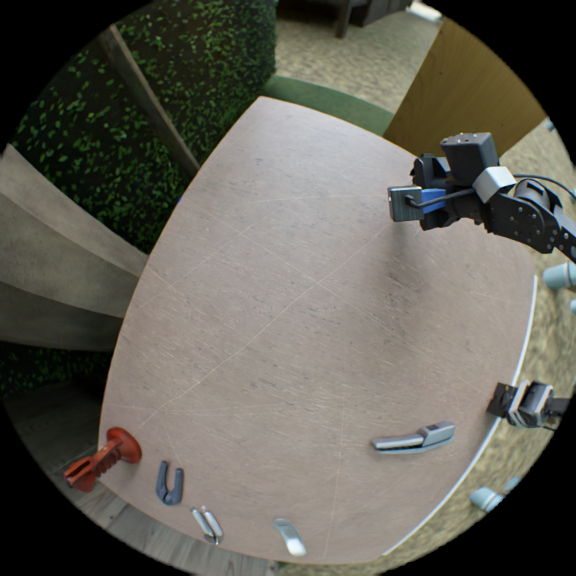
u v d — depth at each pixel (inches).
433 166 10.51
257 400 14.55
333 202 16.48
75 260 12.35
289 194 16.51
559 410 4.85
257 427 14.25
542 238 4.99
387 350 15.10
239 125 17.47
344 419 14.39
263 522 12.61
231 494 13.17
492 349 15.04
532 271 16.20
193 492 13.03
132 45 11.81
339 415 14.44
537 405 7.74
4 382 9.36
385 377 14.83
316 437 14.18
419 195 9.28
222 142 17.18
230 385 14.67
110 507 11.86
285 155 17.00
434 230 16.38
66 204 11.73
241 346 15.05
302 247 15.99
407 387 14.71
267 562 13.09
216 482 13.35
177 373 14.68
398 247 16.11
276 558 11.29
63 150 13.81
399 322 15.37
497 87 11.86
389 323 15.36
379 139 17.51
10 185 4.87
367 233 16.20
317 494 13.30
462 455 13.47
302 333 15.22
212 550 13.09
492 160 6.23
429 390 14.64
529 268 16.24
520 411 9.11
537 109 8.43
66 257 11.32
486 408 14.19
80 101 11.77
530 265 16.29
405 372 14.87
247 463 13.76
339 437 14.17
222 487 13.28
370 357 15.03
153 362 14.73
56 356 21.72
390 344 15.16
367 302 15.54
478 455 13.40
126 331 14.98
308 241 16.05
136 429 13.82
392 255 16.02
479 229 16.57
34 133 8.31
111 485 12.30
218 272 15.69
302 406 14.53
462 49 10.77
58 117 10.30
